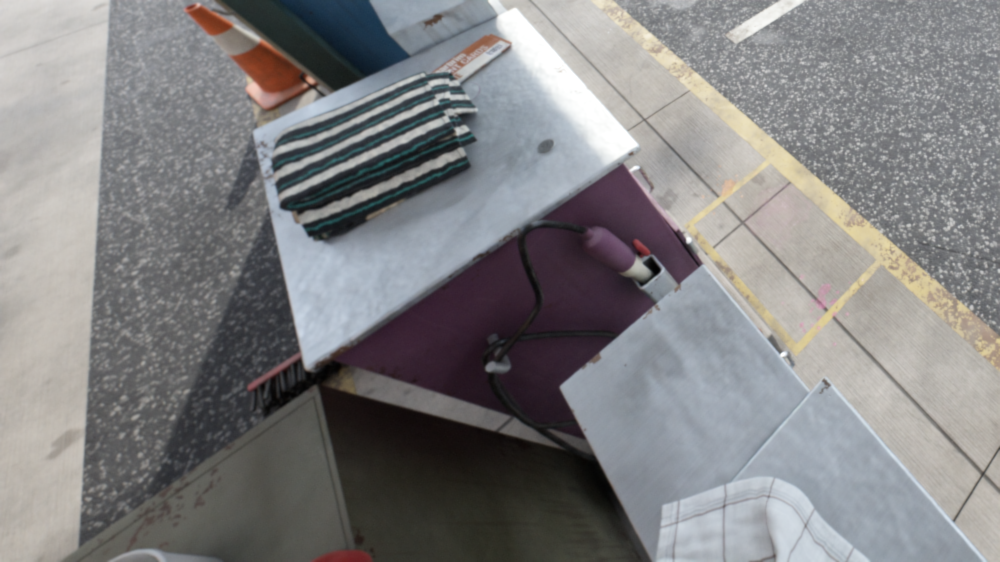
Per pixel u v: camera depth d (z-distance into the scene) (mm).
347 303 583
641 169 1318
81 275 1755
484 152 725
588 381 472
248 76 2418
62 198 1980
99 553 597
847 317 1562
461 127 730
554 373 854
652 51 2434
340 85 1065
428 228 645
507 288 693
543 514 976
